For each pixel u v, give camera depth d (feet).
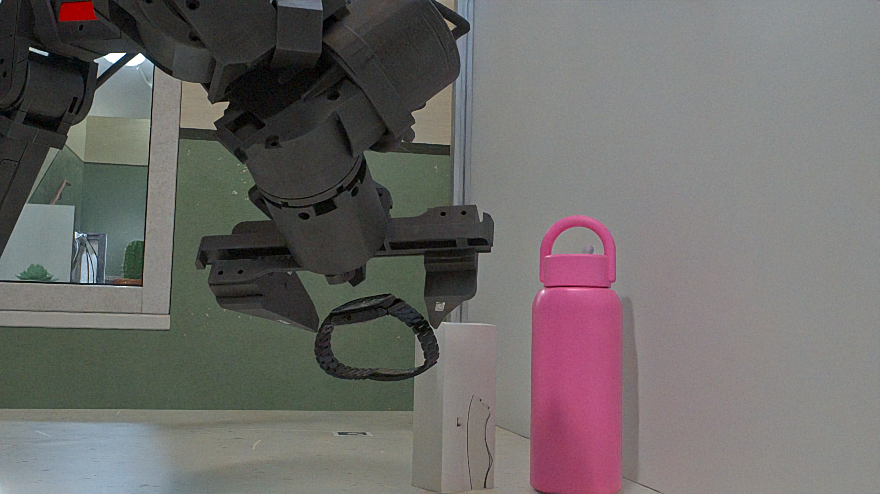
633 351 2.678
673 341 2.420
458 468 2.405
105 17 1.451
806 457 1.813
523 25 4.014
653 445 2.516
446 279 1.667
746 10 2.117
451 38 1.461
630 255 2.730
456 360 2.425
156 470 2.645
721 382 2.159
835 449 1.723
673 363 2.415
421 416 2.465
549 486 2.380
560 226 2.541
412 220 1.706
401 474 2.675
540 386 2.434
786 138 1.931
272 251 1.728
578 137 3.235
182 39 1.324
